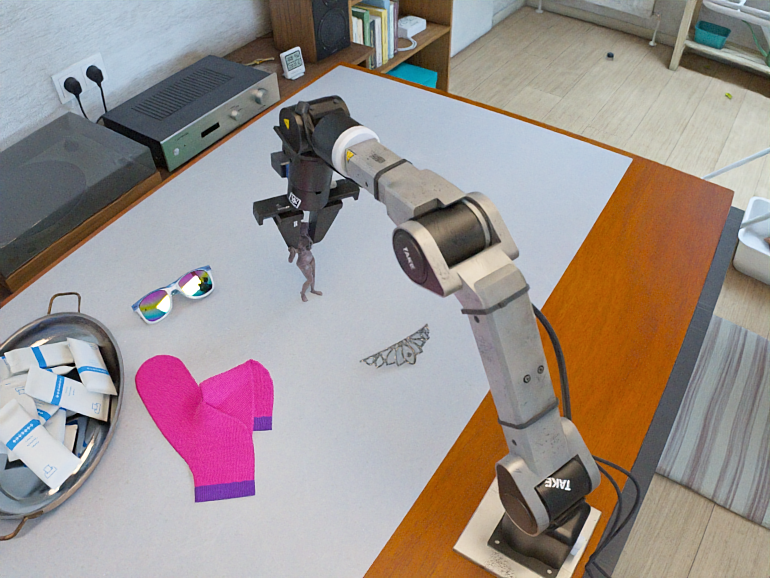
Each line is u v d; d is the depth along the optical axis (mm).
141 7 1571
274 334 949
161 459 802
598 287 1004
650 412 836
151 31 1634
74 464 725
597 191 1180
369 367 903
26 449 703
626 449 798
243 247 1087
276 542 724
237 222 1135
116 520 741
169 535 729
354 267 1046
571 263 1044
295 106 701
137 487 773
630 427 821
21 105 1406
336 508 754
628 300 983
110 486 774
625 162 1247
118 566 700
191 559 708
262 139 1326
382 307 983
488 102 2805
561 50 3193
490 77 2975
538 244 1077
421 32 2446
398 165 618
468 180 1208
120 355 876
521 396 565
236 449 806
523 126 1343
